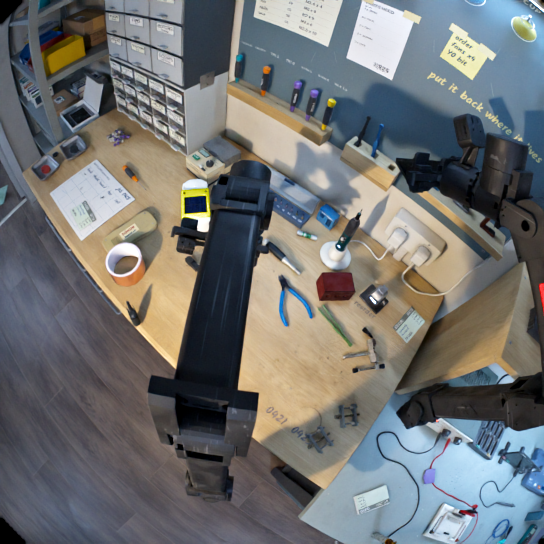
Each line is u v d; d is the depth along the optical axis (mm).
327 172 821
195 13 522
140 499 1116
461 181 377
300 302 746
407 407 623
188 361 238
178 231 491
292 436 601
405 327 756
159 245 755
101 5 809
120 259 720
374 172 646
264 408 621
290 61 618
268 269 773
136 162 871
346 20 467
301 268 788
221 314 266
